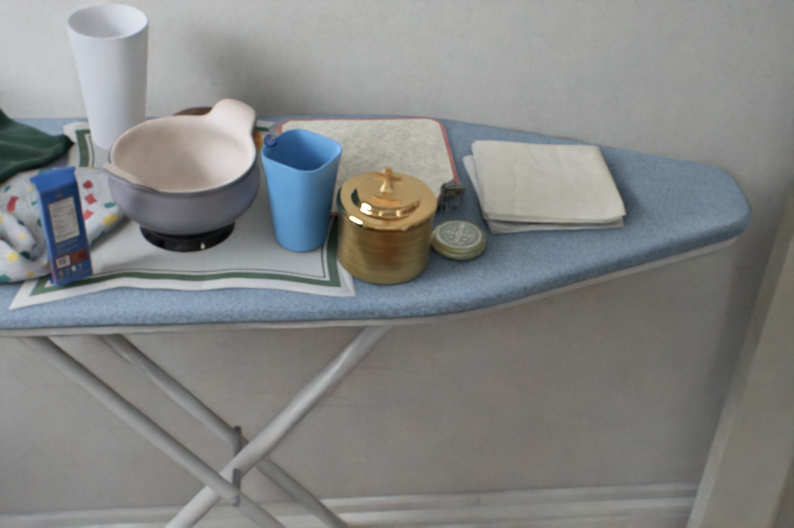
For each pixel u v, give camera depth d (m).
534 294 1.075
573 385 1.643
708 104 1.372
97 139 1.192
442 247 1.076
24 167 1.132
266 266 1.057
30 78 1.262
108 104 1.155
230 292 1.026
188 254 1.066
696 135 1.398
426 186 1.053
